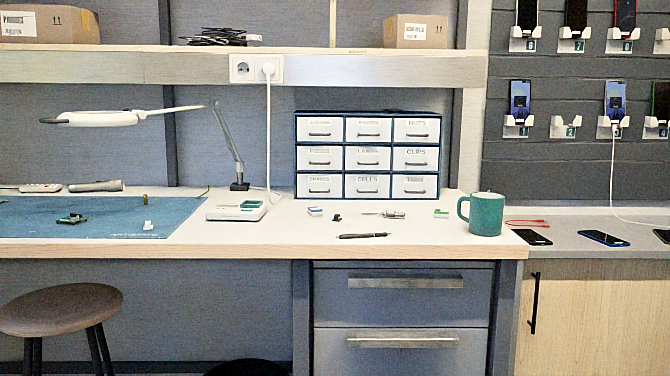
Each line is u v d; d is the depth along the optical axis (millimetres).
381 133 1570
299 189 1598
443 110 1778
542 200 1851
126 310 1890
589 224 1734
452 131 1759
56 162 1777
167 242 1164
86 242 1157
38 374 1552
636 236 1602
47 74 1478
